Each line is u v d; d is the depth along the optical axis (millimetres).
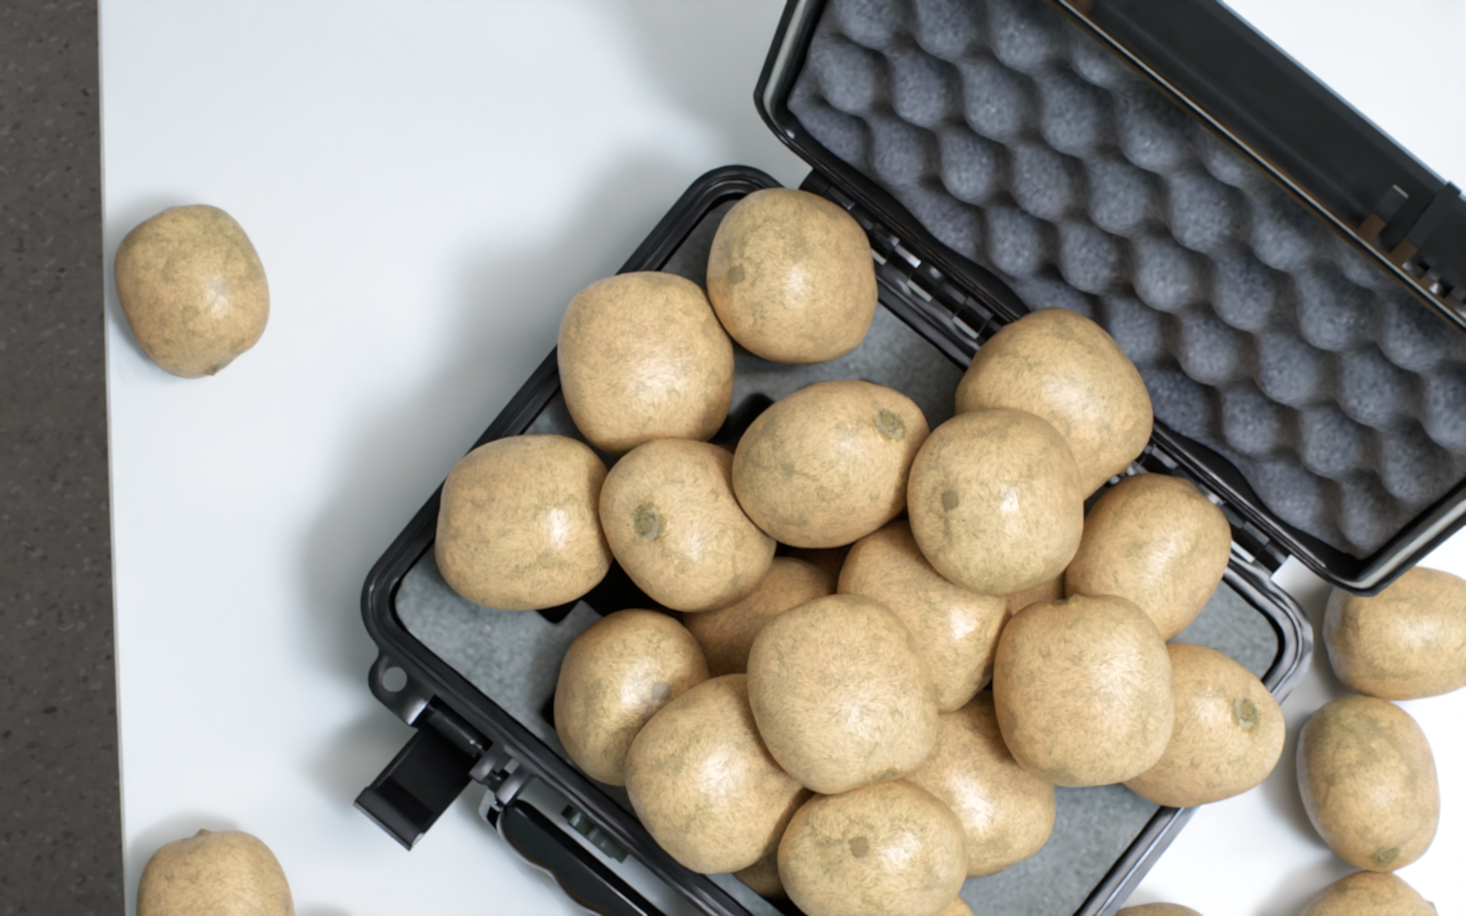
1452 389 771
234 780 950
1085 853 885
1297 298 782
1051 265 863
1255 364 822
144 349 938
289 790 950
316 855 948
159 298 922
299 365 962
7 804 1747
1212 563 854
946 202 877
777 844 836
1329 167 731
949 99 825
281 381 961
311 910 946
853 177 886
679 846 828
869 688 799
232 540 956
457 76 971
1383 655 912
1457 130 972
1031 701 819
